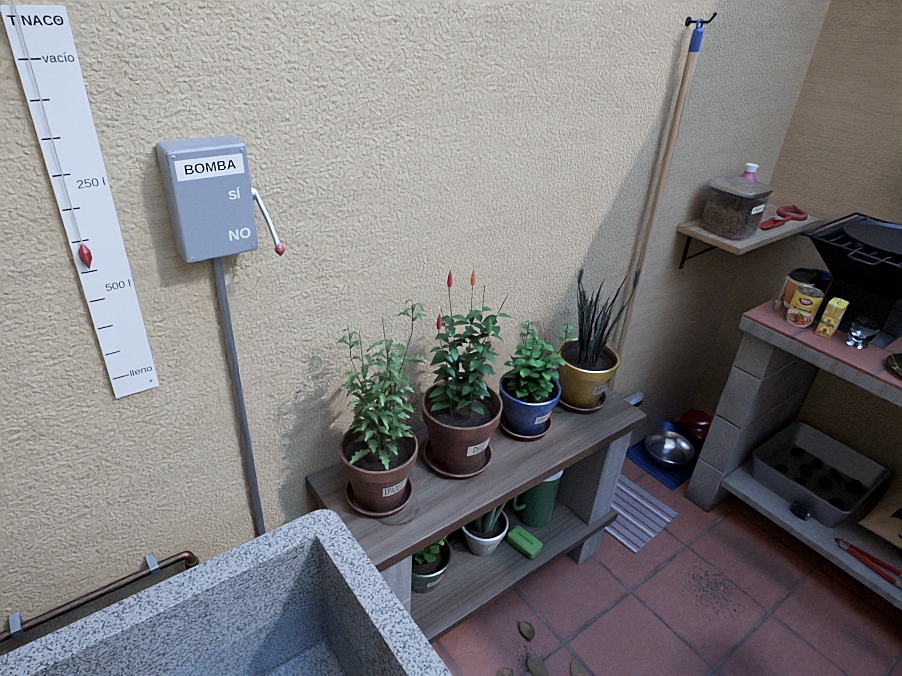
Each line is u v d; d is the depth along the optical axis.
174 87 0.875
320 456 1.406
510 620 1.754
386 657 0.770
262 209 0.978
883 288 1.618
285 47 0.943
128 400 1.053
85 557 1.145
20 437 0.969
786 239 2.156
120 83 0.832
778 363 1.864
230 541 1.356
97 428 1.042
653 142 1.629
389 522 1.296
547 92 1.316
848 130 1.903
